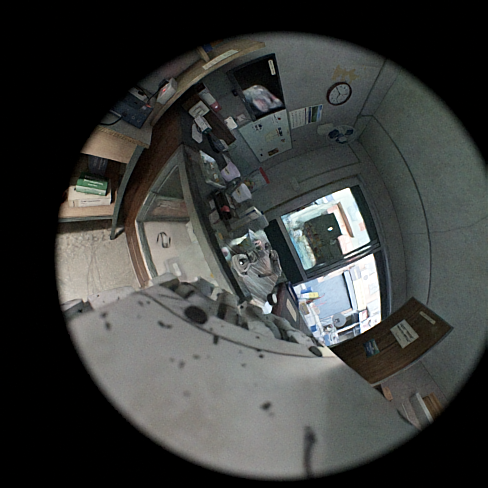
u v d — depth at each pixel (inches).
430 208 26.19
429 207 26.59
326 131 36.78
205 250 10.12
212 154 15.08
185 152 8.73
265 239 26.11
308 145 50.28
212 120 13.49
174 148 8.36
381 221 58.70
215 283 27.74
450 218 16.42
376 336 24.73
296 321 20.43
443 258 24.82
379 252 72.28
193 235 27.04
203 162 10.51
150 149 8.84
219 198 13.08
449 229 18.38
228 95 11.75
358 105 19.07
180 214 23.88
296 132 37.59
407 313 21.81
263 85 9.34
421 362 31.11
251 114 17.81
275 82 8.94
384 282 75.56
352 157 52.49
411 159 23.21
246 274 12.94
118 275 12.52
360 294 245.06
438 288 29.19
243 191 17.65
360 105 18.80
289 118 27.94
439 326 9.91
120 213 14.21
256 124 26.93
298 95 16.79
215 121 14.17
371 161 50.13
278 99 14.54
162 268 17.27
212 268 10.39
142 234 13.67
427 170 18.41
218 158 17.13
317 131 38.50
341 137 34.94
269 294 16.14
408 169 28.23
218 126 16.06
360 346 25.81
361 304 249.66
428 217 29.40
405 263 59.77
